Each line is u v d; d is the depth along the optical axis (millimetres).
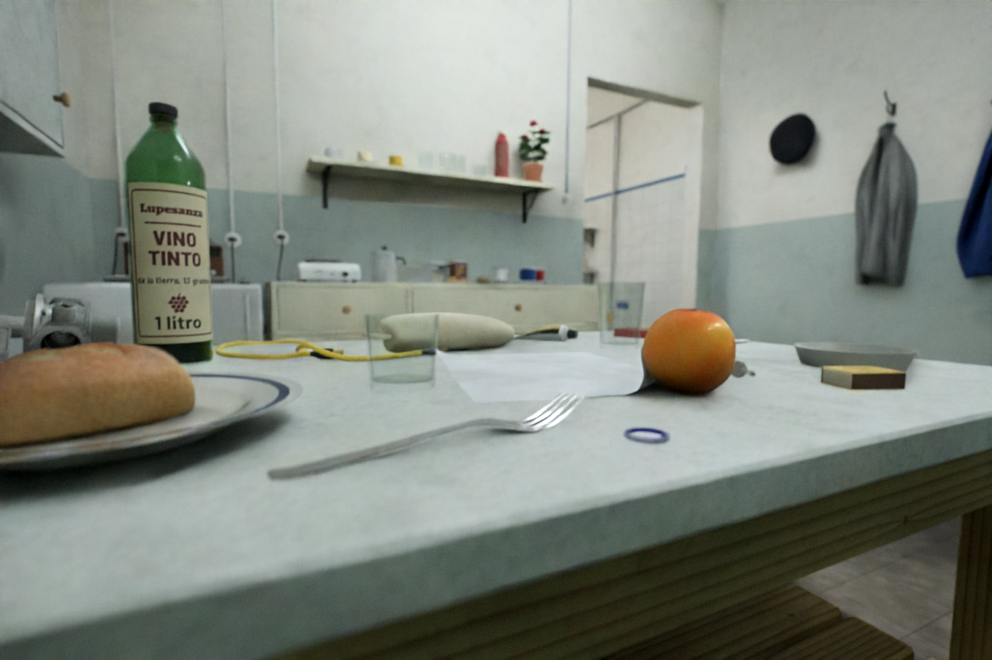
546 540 202
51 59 1154
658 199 3841
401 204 2444
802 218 2863
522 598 245
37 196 1428
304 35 2199
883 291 2509
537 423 323
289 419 337
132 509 199
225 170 2106
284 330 1728
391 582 174
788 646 589
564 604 256
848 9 2614
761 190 3084
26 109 1010
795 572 342
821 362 576
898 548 1645
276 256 2217
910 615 1304
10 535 178
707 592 304
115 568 157
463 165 2570
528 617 247
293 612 160
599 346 787
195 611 148
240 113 2114
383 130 2379
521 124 2696
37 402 259
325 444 284
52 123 1146
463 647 232
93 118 1902
